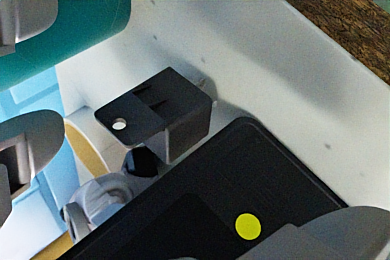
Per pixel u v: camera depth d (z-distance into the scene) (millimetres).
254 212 147
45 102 397
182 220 140
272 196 153
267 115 165
